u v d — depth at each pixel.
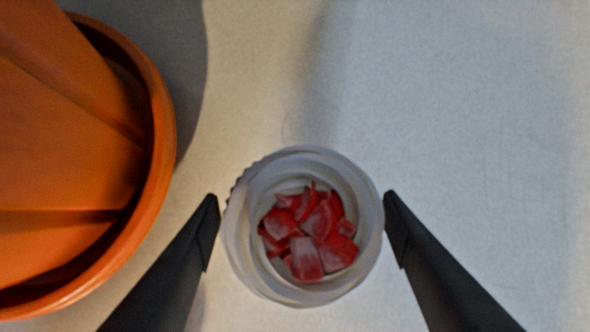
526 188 0.243
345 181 0.111
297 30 0.288
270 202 0.107
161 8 0.306
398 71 0.271
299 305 0.119
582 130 0.247
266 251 0.117
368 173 0.256
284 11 0.293
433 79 0.267
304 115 0.271
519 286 0.230
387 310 0.235
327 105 0.271
